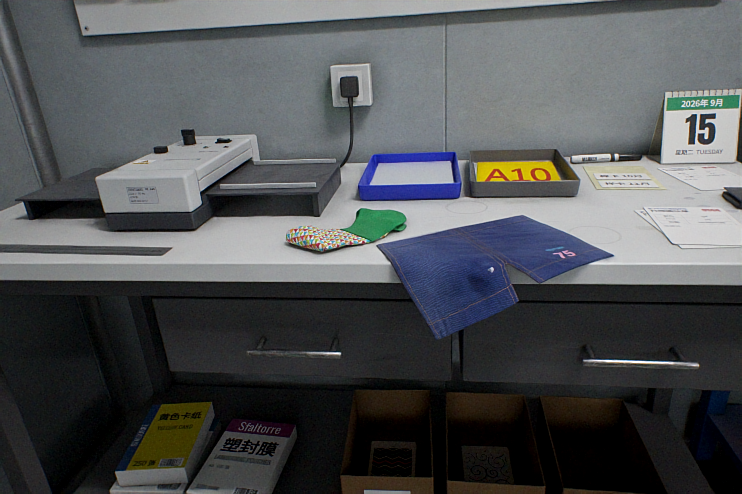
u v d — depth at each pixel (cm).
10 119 120.5
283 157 122.1
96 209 96.0
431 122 114.4
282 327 76.2
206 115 120.5
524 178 95.6
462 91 111.0
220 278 70.7
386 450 119.9
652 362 66.1
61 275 74.0
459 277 63.9
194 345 79.7
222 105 119.1
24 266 74.2
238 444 120.1
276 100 117.0
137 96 120.9
